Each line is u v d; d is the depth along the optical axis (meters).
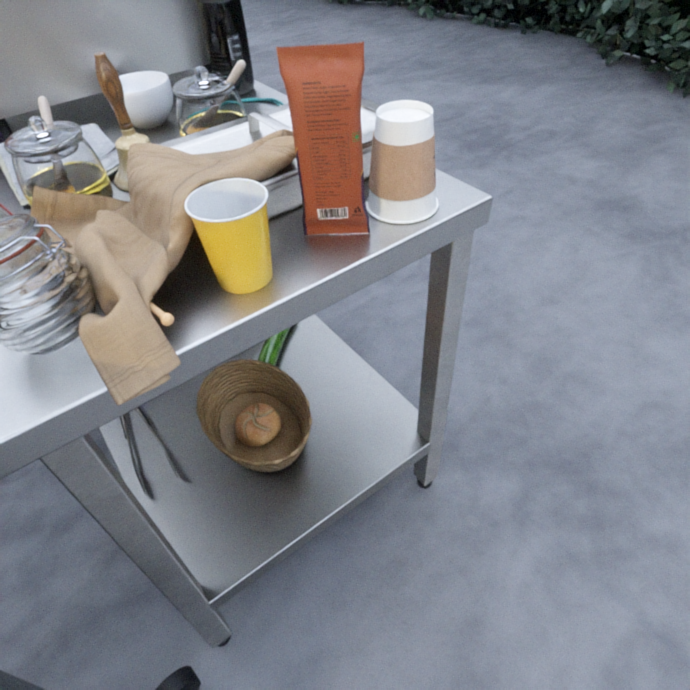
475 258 1.729
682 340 1.408
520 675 0.870
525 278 1.638
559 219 1.869
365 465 0.952
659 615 0.929
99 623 0.967
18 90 0.785
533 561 1.003
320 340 1.196
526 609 0.943
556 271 1.654
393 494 1.122
